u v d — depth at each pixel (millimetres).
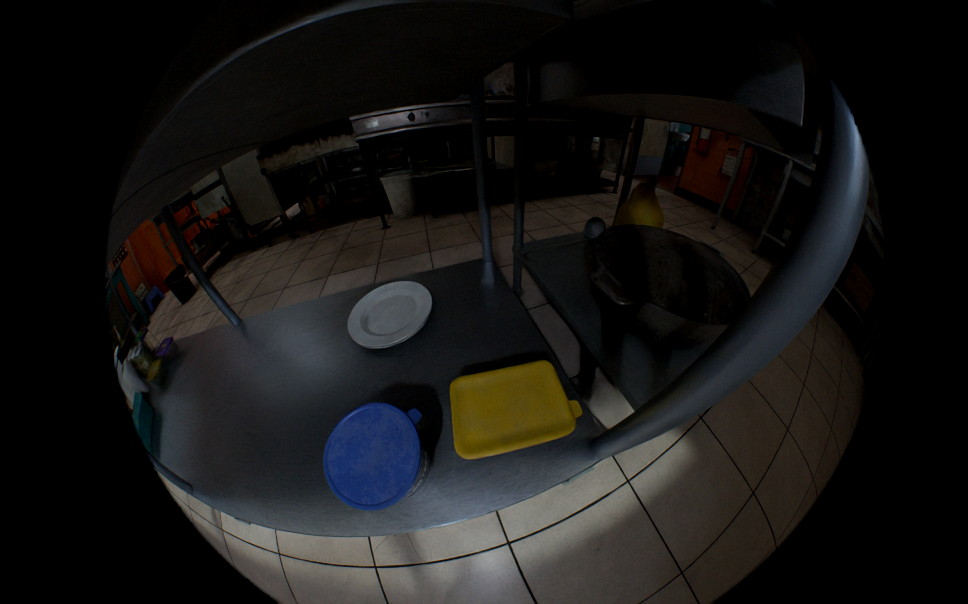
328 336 516
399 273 1111
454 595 193
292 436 299
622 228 575
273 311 590
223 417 275
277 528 141
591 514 334
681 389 138
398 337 483
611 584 180
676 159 3502
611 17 200
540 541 300
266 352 455
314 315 579
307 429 318
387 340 477
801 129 158
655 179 609
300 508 193
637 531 275
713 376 109
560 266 701
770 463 248
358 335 489
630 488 364
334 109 278
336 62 108
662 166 3496
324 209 1707
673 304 339
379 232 1557
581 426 340
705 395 116
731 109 161
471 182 1474
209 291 417
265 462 238
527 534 316
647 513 304
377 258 1248
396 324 535
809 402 301
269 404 341
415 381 424
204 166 197
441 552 280
